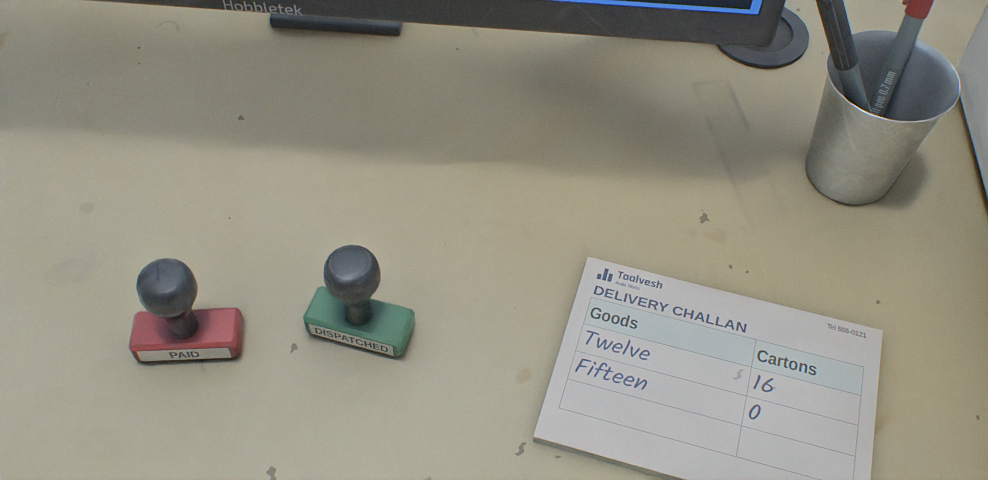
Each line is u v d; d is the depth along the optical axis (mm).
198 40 608
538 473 447
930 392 475
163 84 586
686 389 469
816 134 527
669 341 484
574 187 545
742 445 452
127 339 484
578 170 553
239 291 502
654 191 545
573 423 457
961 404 472
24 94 579
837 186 531
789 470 446
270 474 445
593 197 542
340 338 477
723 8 432
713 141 567
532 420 463
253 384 471
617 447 450
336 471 446
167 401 465
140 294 435
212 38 610
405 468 448
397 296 502
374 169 550
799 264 518
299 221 528
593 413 460
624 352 480
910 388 476
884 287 510
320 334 480
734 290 507
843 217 537
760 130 573
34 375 472
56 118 568
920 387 477
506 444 455
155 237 520
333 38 612
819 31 623
